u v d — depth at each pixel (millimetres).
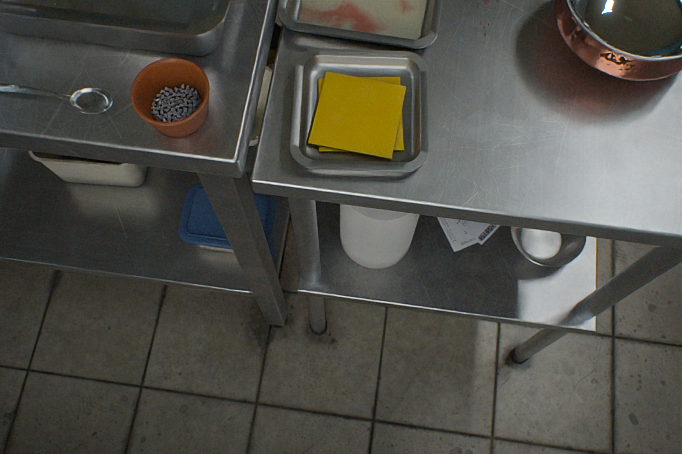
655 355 1470
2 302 1507
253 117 682
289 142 686
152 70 626
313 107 697
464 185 670
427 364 1462
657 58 642
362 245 1004
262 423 1419
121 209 1295
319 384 1447
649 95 706
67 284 1522
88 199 1302
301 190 675
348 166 657
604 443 1407
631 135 690
